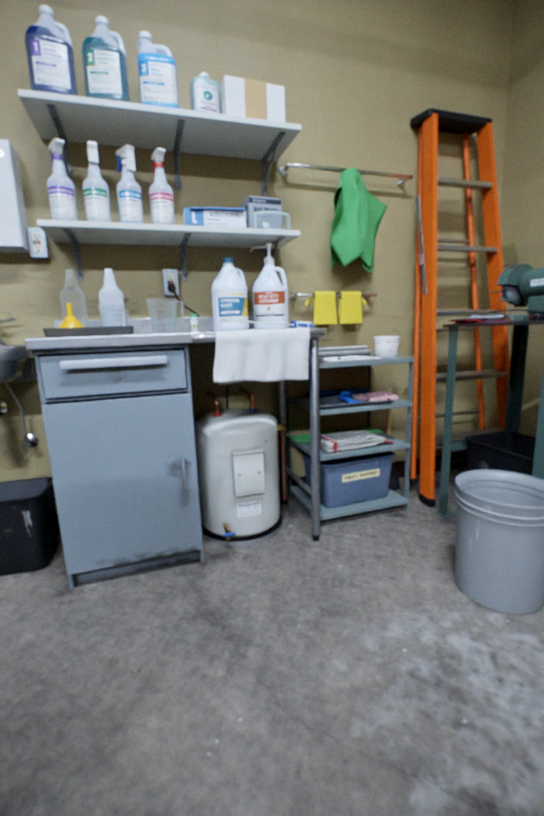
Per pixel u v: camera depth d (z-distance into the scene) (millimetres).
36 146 1477
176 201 1661
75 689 970
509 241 2134
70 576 1354
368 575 1385
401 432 2232
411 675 977
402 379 2170
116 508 1342
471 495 1174
